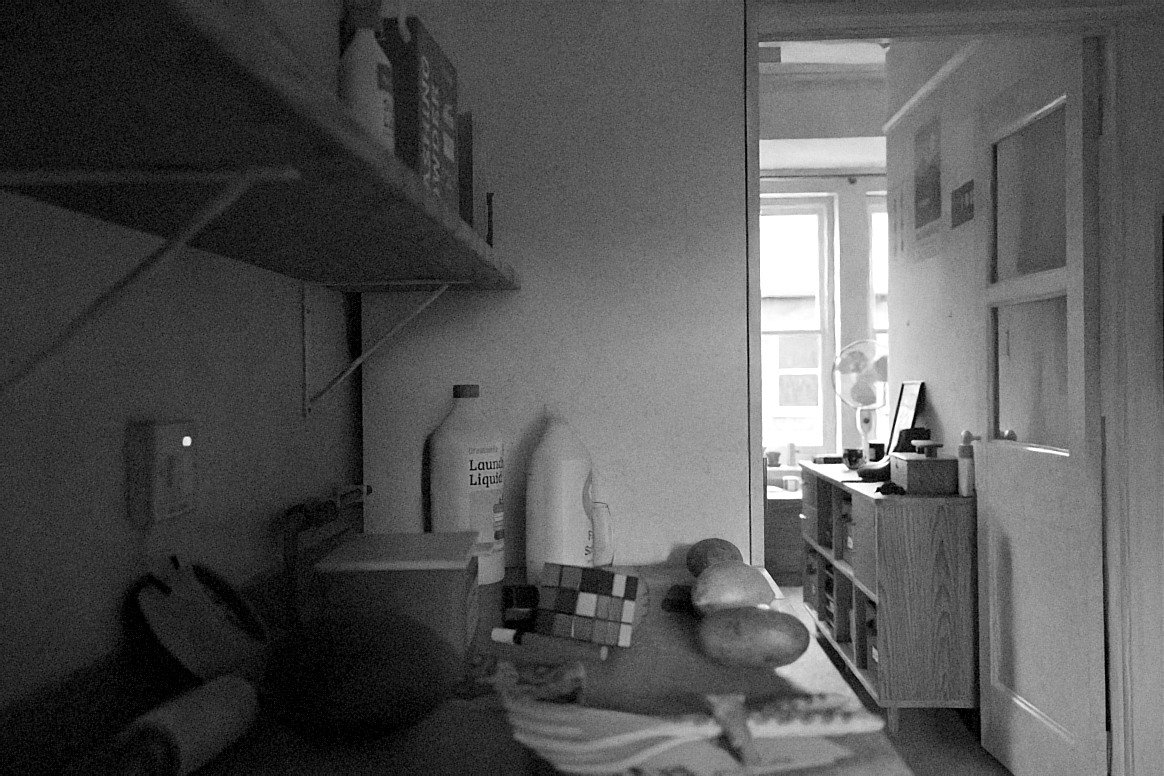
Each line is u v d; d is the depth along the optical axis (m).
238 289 1.141
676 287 1.534
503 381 1.547
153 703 0.892
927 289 4.278
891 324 4.867
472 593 1.081
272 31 1.264
